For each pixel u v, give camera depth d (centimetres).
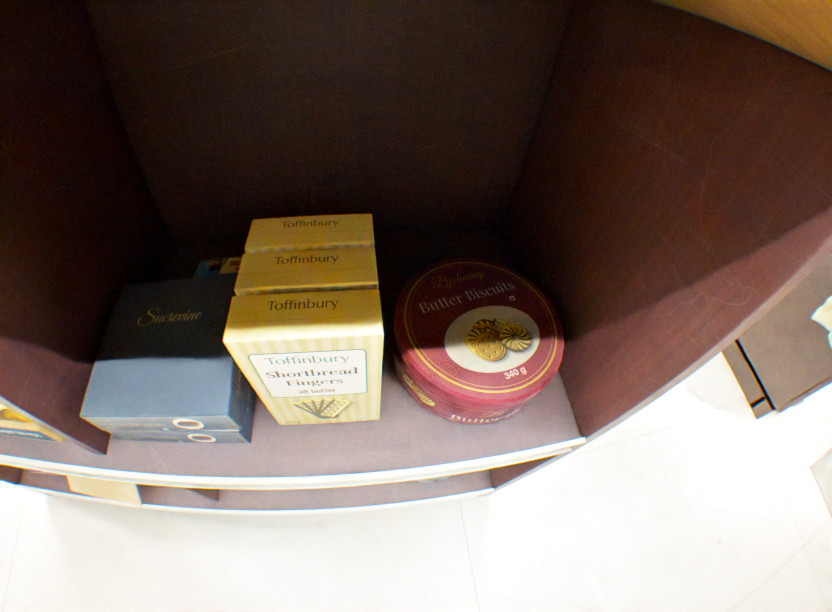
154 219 42.6
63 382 23.7
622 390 30.0
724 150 17.0
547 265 43.6
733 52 14.0
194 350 29.7
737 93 14.8
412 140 42.9
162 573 52.9
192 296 33.6
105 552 51.8
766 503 70.2
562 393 39.9
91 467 27.1
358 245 28.0
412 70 35.3
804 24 6.0
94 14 21.0
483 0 29.0
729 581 57.0
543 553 65.7
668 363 24.3
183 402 26.5
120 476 27.0
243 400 31.1
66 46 19.4
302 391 28.1
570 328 39.1
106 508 58.1
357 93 36.7
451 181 49.1
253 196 45.7
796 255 13.0
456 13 30.1
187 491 46.8
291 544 62.9
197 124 35.4
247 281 24.1
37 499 53.5
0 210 16.2
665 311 24.6
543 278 44.9
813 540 60.1
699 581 58.3
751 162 15.1
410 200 50.9
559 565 63.8
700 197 19.9
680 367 22.9
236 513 58.0
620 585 60.0
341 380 27.3
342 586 58.8
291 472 31.4
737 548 62.6
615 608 56.5
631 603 56.9
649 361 26.5
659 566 62.1
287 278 24.7
